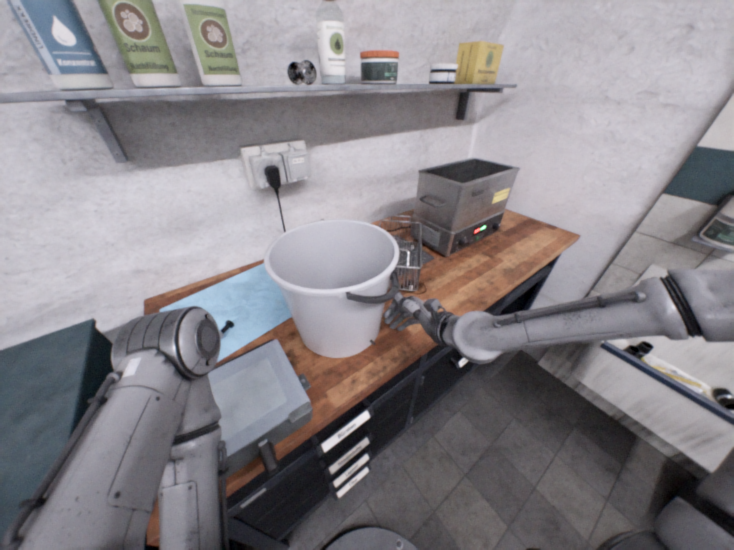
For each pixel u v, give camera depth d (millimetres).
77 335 549
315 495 774
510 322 354
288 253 592
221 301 742
